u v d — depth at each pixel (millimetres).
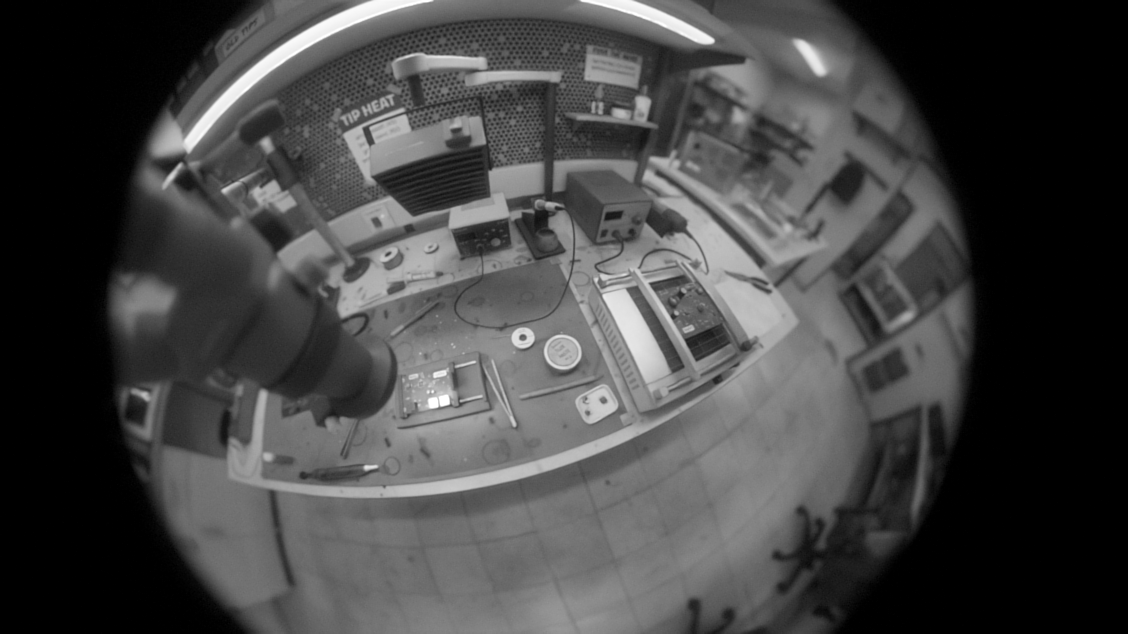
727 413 953
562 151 463
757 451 799
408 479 244
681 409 306
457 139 174
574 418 305
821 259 1176
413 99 148
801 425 814
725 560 483
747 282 462
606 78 306
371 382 166
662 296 311
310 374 96
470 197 306
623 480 826
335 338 118
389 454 261
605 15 142
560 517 742
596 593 504
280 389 79
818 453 663
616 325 319
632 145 478
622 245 467
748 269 497
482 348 366
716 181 735
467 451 276
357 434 271
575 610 451
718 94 1866
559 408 313
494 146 410
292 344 83
